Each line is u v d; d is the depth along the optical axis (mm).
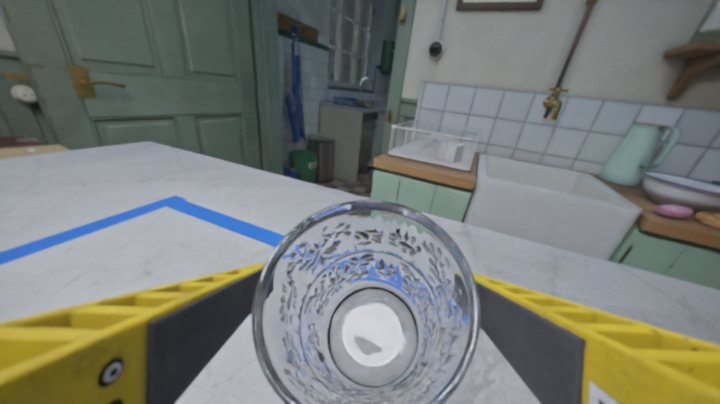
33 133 1086
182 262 384
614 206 706
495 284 94
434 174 870
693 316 401
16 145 919
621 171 973
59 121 964
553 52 1057
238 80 1581
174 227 465
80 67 971
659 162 885
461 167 895
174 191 599
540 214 792
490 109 1214
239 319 83
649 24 920
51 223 435
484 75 1186
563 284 439
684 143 981
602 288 441
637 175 955
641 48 949
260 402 230
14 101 1020
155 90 1207
